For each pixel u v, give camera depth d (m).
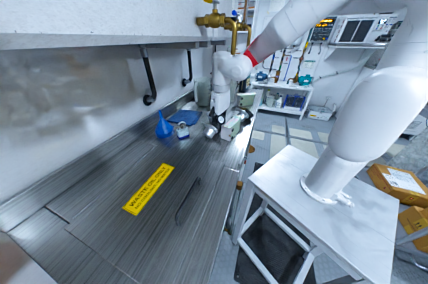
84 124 0.428
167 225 0.326
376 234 0.389
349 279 0.374
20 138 0.317
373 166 1.272
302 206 0.454
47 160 0.368
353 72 2.181
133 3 0.202
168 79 0.742
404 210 1.035
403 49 0.248
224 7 0.506
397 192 1.050
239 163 0.480
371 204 0.459
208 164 0.483
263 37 0.431
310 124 2.350
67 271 0.267
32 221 0.340
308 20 0.305
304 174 0.548
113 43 0.195
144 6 0.219
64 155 0.399
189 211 0.352
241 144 0.584
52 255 0.287
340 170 0.391
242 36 2.472
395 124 0.240
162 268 0.265
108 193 0.393
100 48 0.424
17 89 0.299
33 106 0.325
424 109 0.865
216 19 0.336
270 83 2.446
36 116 0.333
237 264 0.896
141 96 0.603
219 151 0.548
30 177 0.345
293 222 0.443
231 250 0.959
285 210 0.449
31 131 0.330
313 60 2.274
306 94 2.578
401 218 0.966
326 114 2.389
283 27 0.328
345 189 0.504
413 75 0.215
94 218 0.339
